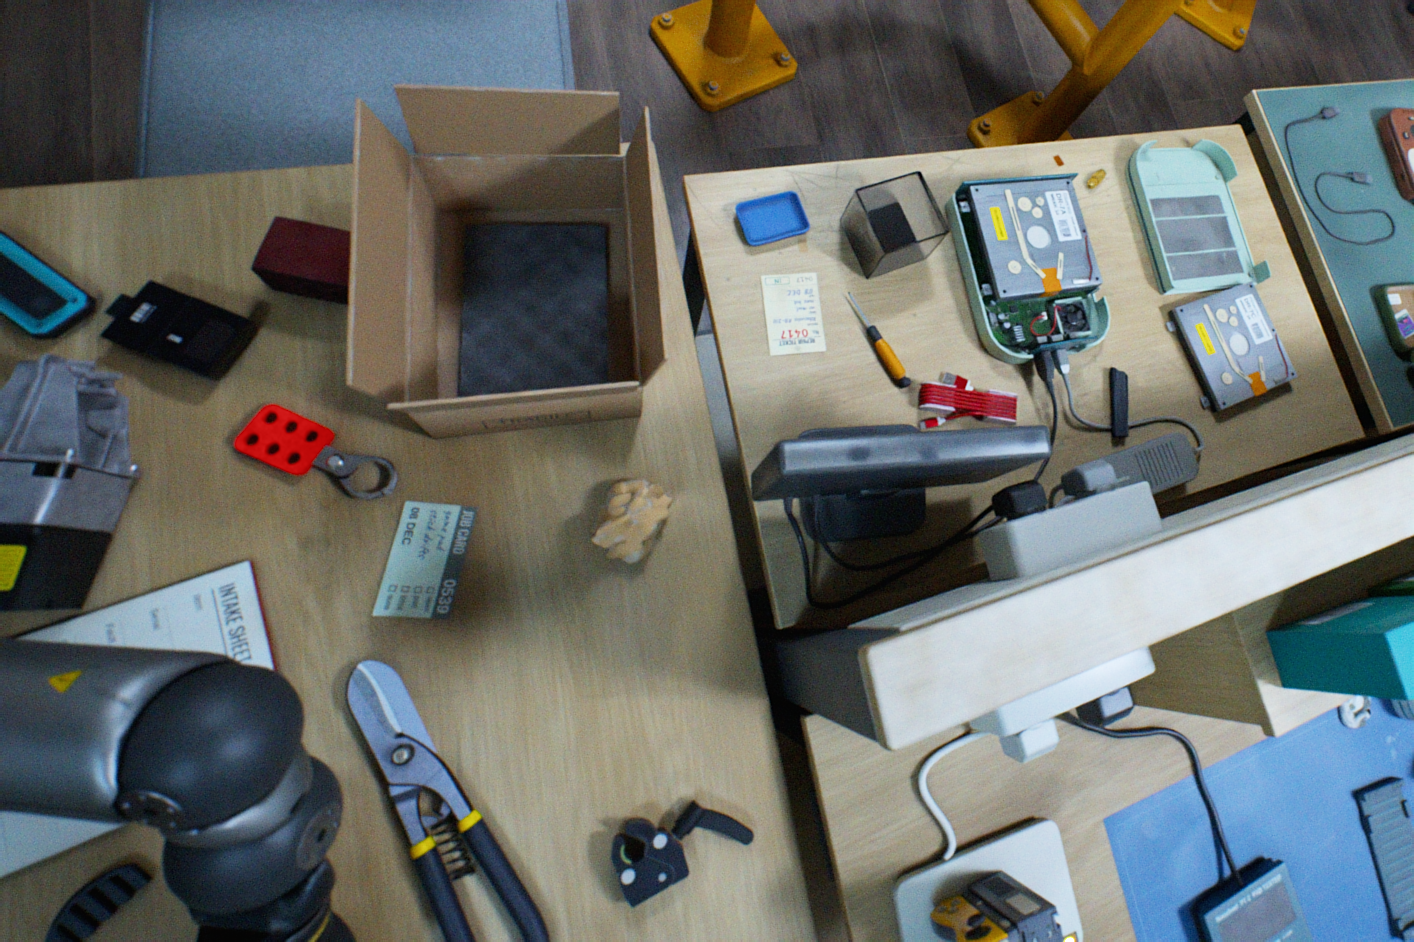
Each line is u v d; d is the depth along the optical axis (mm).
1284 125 1253
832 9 1956
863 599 818
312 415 716
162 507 661
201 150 995
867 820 729
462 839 654
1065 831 784
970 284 961
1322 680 636
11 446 573
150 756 404
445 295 781
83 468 597
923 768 752
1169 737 851
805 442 645
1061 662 552
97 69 1384
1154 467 941
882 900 712
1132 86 2220
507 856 665
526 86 1158
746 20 1673
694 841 712
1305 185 1226
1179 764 845
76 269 691
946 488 886
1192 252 1112
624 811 702
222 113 1015
